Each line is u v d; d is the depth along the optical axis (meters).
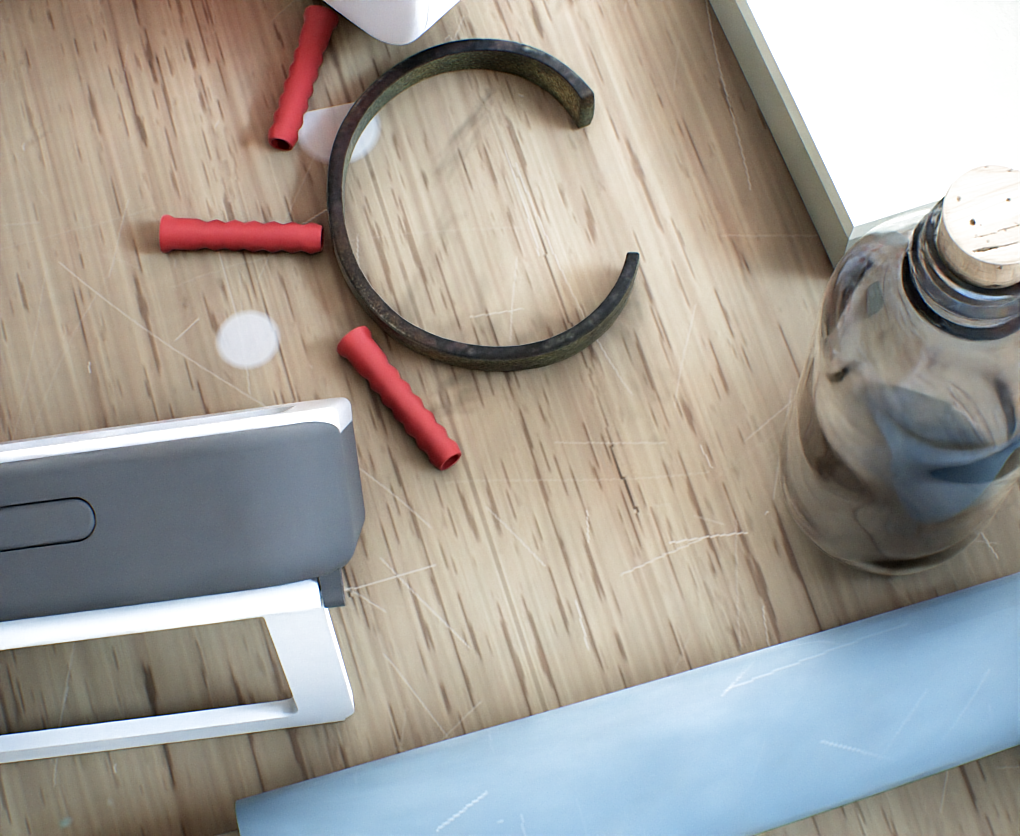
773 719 0.319
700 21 0.401
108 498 0.285
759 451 0.366
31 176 0.391
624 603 0.356
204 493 0.285
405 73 0.392
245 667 0.353
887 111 0.372
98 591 0.285
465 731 0.348
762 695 0.322
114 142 0.393
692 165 0.389
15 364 0.376
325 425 0.295
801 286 0.379
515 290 0.379
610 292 0.370
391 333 0.372
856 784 0.324
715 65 0.397
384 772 0.321
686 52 0.399
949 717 0.322
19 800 0.344
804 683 0.323
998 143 0.369
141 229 0.386
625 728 0.320
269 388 0.373
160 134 0.394
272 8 0.405
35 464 0.285
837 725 0.320
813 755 0.319
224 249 0.384
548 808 0.314
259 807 0.319
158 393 0.373
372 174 0.389
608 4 0.403
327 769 0.346
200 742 0.348
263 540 0.286
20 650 0.355
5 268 0.383
